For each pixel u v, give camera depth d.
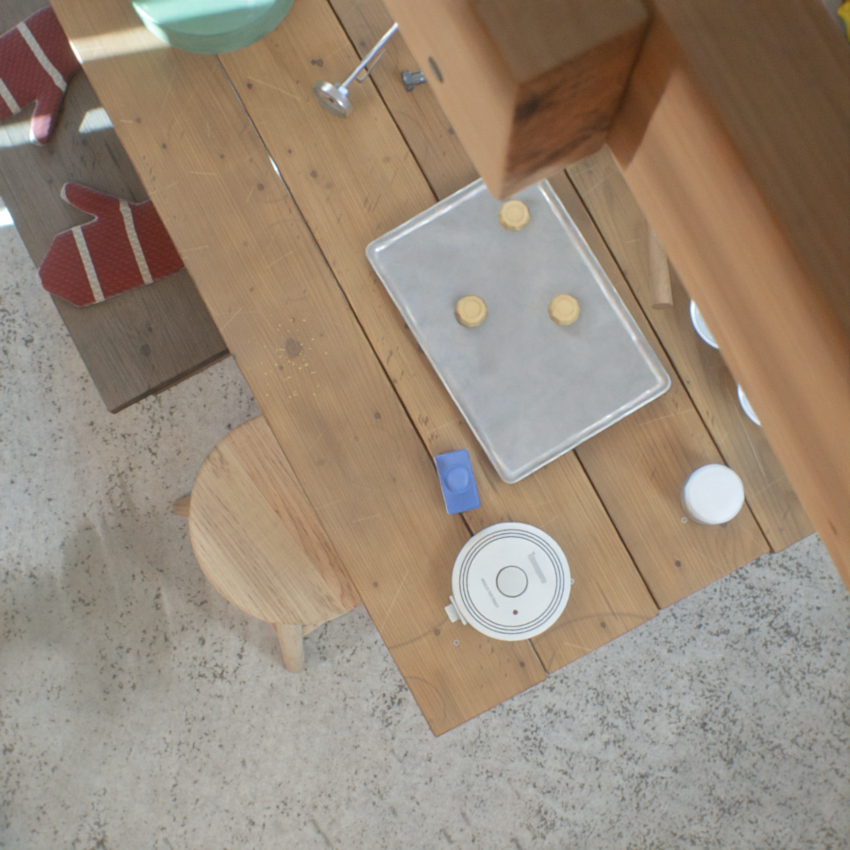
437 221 2.161
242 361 2.152
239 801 2.853
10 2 2.495
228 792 2.854
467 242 2.159
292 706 2.864
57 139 2.479
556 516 2.138
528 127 0.505
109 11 2.185
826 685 2.867
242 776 2.856
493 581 2.098
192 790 2.854
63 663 2.869
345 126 2.173
